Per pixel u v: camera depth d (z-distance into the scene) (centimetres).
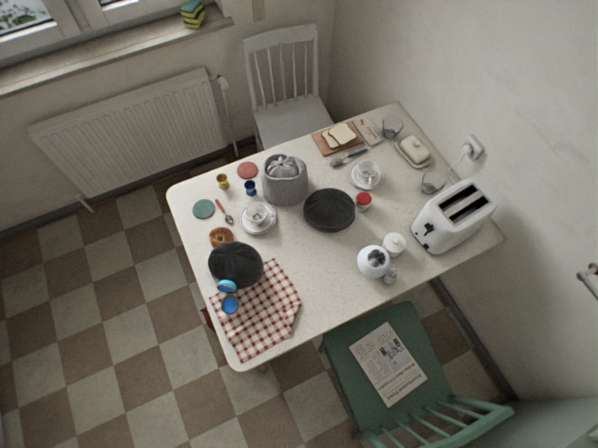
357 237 144.7
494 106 125.3
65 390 187.2
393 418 142.7
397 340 155.5
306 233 145.3
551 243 125.6
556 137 108.3
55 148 178.7
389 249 135.8
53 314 204.5
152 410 183.7
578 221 112.4
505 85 117.7
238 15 175.3
